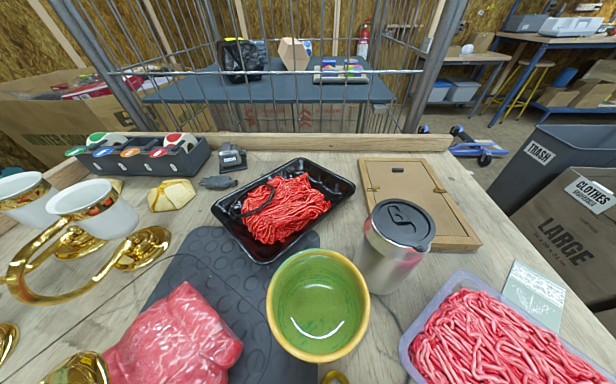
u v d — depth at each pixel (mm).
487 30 2341
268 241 285
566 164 1031
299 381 186
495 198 1422
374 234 180
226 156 415
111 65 457
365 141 472
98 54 436
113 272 270
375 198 345
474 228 314
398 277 195
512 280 252
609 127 1140
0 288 257
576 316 223
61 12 371
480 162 1862
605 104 2335
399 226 178
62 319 229
